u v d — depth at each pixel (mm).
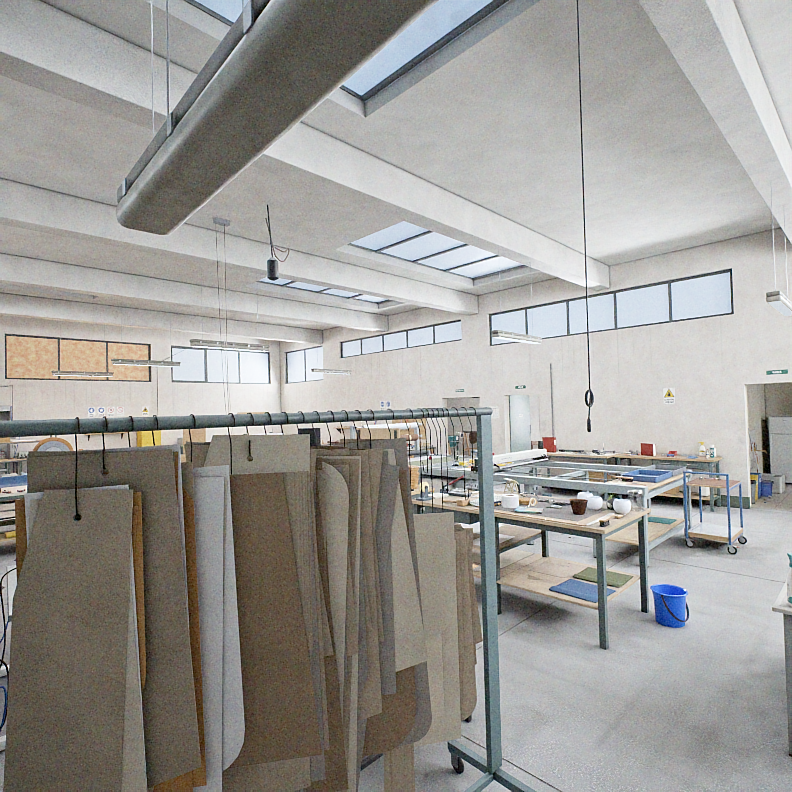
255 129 802
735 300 8329
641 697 3042
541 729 2767
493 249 7211
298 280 8617
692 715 2855
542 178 5970
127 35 3555
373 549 1727
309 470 1554
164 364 9938
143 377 15229
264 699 1427
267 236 7677
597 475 9615
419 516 1936
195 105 794
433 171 5719
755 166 4867
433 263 9984
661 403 9158
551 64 3978
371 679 1701
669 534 6049
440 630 1941
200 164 909
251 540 1430
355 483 1677
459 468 7663
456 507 4584
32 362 13261
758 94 3994
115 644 1226
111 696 1221
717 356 8519
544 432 10847
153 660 1270
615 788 2329
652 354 9264
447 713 2020
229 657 1368
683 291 8983
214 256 7352
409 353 13757
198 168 924
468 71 4034
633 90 4337
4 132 4712
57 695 1200
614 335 9760
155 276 9707
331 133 4880
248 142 840
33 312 10988
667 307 9174
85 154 5145
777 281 7926
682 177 6045
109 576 1227
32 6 3203
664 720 2817
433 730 2008
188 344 16138
